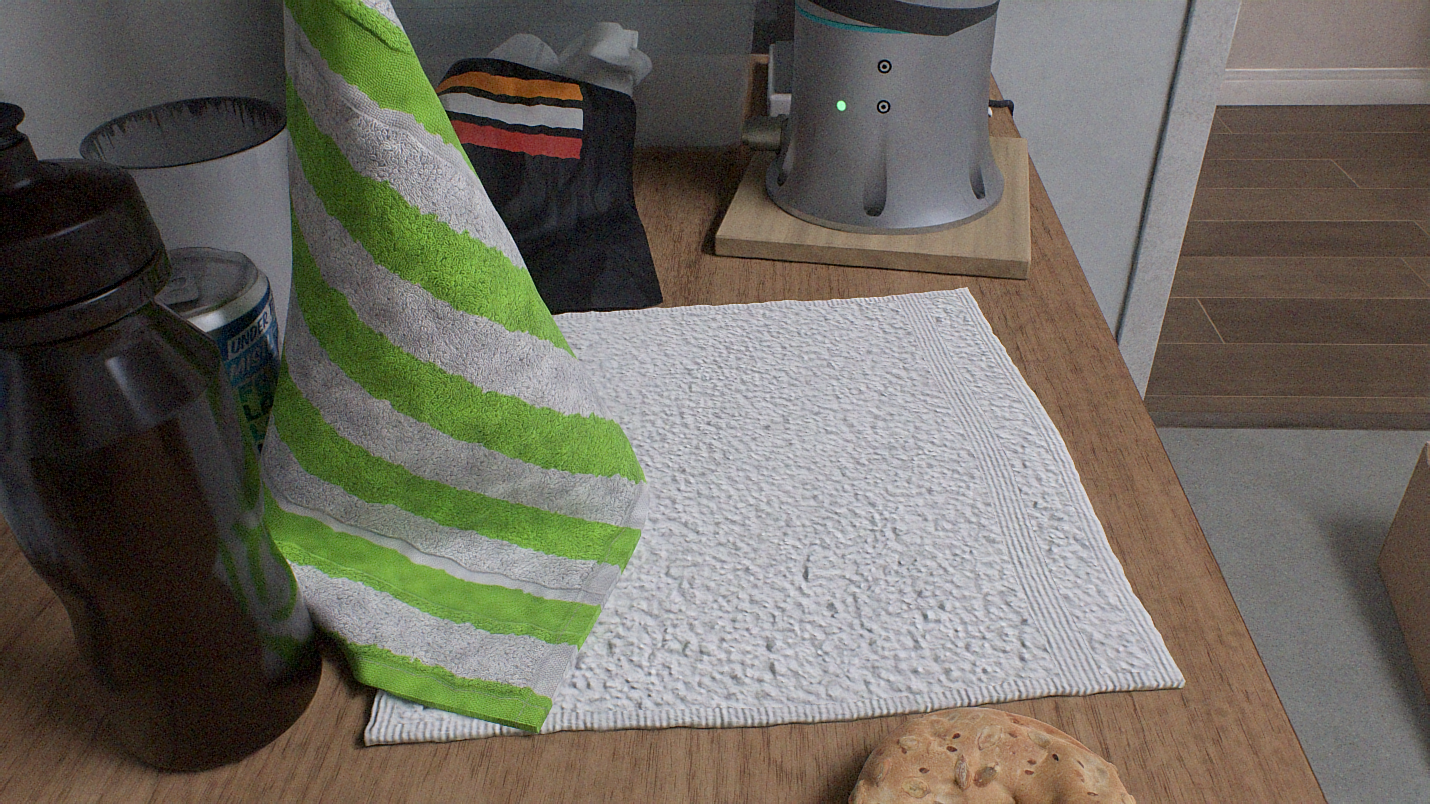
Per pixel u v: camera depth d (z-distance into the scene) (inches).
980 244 26.55
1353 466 76.14
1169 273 70.98
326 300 15.45
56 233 11.23
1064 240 27.90
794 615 17.39
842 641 16.92
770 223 27.77
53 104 22.43
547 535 18.60
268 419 18.66
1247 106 131.70
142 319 12.61
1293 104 131.71
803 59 26.78
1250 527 71.35
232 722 15.04
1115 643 16.67
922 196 26.91
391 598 17.28
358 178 14.27
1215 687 16.21
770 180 29.17
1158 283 71.44
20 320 11.38
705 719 15.74
